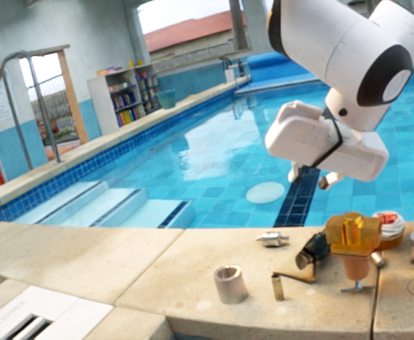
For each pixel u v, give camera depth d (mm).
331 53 381
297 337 477
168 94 3407
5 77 2200
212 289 611
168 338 565
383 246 582
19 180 2015
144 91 7206
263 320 503
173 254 765
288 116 522
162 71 7491
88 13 6412
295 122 514
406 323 409
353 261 469
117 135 2678
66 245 931
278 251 679
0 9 4638
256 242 733
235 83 4594
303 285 559
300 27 398
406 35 384
